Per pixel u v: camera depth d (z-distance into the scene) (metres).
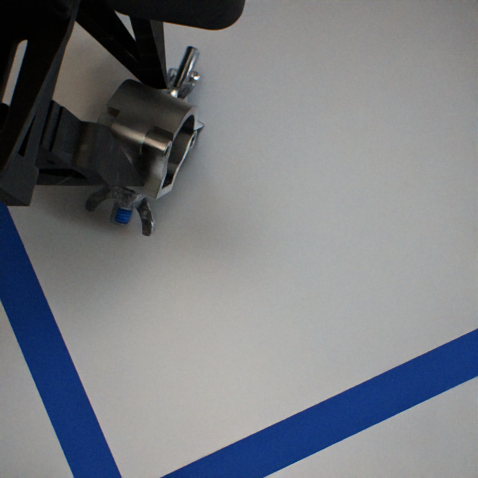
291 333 0.475
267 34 0.507
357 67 0.503
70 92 0.500
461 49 0.506
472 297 0.479
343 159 0.493
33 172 0.364
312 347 0.474
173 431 0.465
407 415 0.468
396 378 0.471
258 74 0.502
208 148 0.494
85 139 0.383
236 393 0.469
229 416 0.467
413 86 0.501
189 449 0.464
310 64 0.503
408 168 0.492
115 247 0.483
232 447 0.464
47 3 0.342
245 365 0.472
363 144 0.495
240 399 0.469
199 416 0.467
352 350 0.474
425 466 0.463
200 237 0.485
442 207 0.488
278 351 0.473
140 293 0.479
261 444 0.464
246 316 0.477
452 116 0.498
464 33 0.507
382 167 0.492
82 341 0.474
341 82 0.502
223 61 0.503
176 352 0.473
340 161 0.493
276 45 0.505
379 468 0.462
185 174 0.491
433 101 0.500
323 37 0.506
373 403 0.468
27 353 0.472
